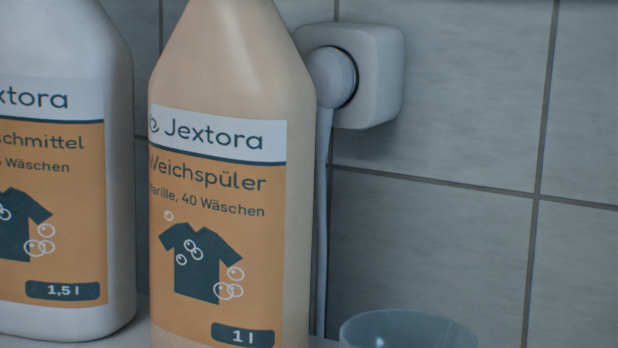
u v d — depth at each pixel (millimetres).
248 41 511
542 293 624
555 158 602
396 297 676
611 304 604
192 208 540
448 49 621
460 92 623
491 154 621
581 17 578
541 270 621
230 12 513
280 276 533
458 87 622
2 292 609
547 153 603
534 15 590
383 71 608
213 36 516
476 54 612
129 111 604
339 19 654
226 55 513
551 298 621
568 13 581
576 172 597
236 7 513
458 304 654
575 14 579
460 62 619
